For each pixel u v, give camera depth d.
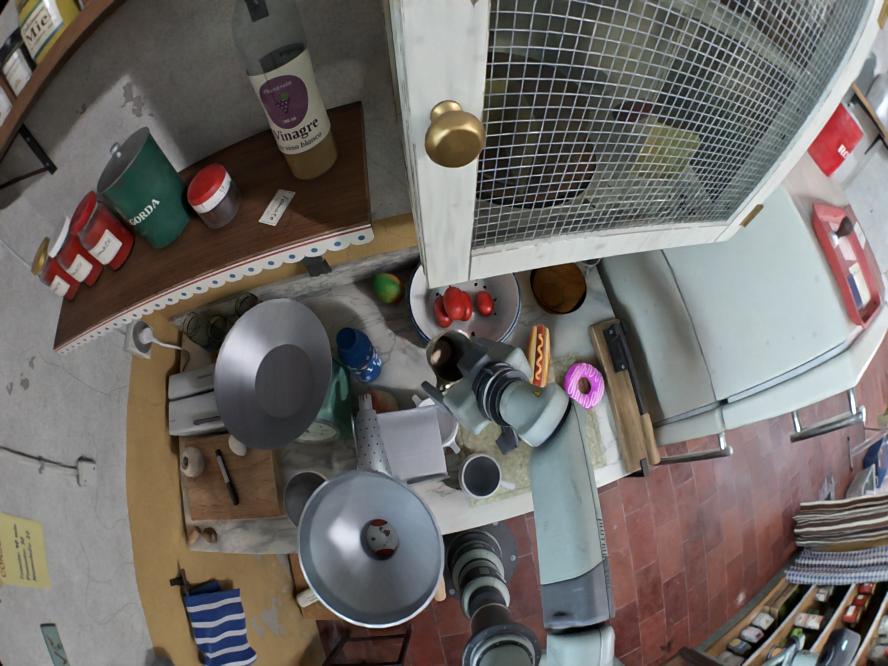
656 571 1.296
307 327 0.553
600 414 0.740
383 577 0.418
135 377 0.595
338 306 0.833
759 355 0.409
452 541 1.341
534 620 1.258
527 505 0.677
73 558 0.238
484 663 0.455
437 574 0.380
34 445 0.225
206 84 0.309
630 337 0.854
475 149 0.162
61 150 0.214
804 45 0.082
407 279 0.856
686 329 0.614
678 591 1.238
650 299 0.733
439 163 0.167
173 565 0.543
